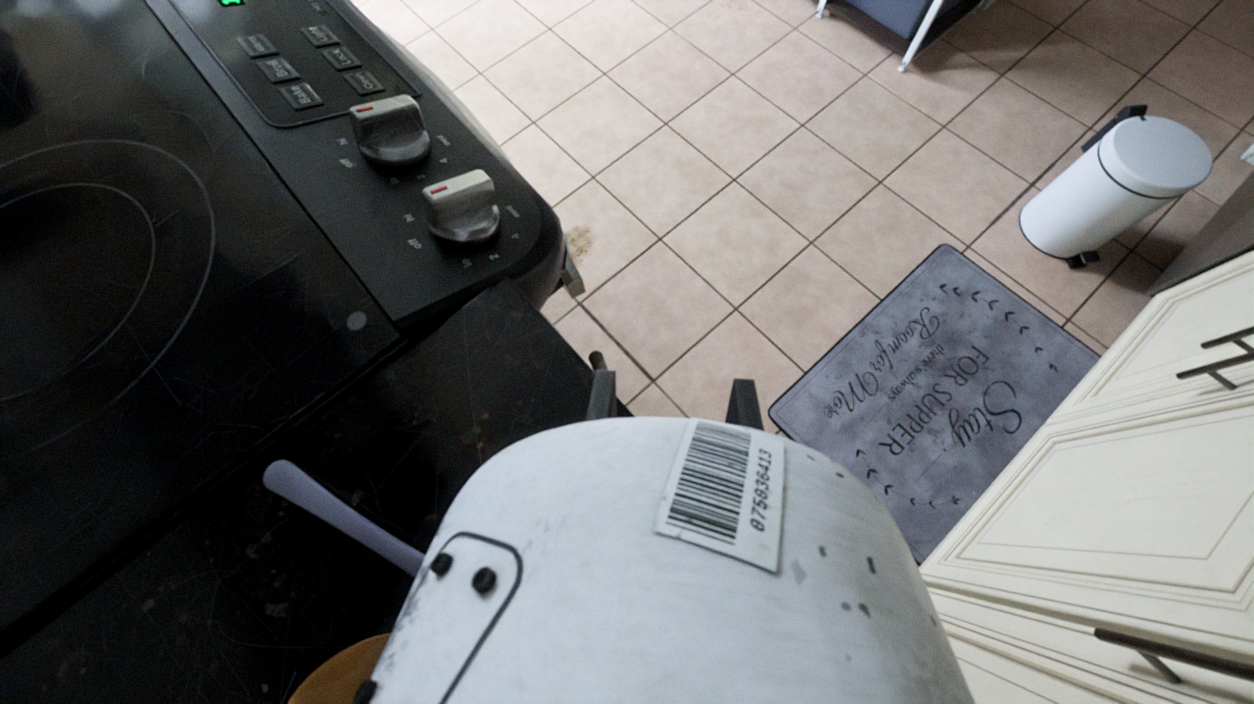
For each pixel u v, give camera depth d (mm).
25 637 224
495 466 69
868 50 1559
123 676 217
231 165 309
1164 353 859
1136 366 898
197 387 257
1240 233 982
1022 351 1183
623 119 1504
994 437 1116
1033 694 511
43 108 334
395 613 221
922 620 53
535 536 54
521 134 1501
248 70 342
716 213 1369
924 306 1236
